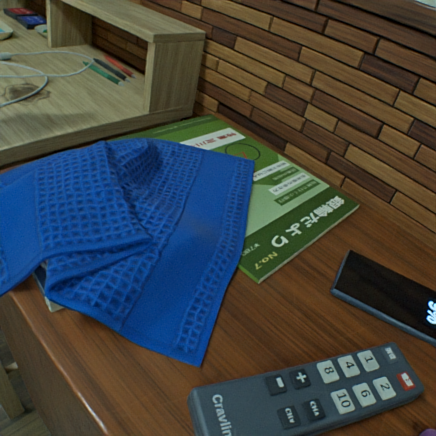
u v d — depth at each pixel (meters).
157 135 0.517
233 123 0.606
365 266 0.385
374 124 0.453
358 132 0.475
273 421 0.229
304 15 0.462
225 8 0.545
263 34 0.519
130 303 0.280
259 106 0.571
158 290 0.299
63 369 0.251
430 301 0.361
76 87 0.632
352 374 0.264
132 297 0.282
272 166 0.511
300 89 0.510
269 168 0.505
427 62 0.383
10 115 0.520
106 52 0.810
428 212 0.445
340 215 0.452
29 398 0.887
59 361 0.255
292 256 0.381
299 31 0.478
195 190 0.429
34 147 0.487
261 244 0.385
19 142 0.471
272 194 0.458
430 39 0.372
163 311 0.297
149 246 0.312
